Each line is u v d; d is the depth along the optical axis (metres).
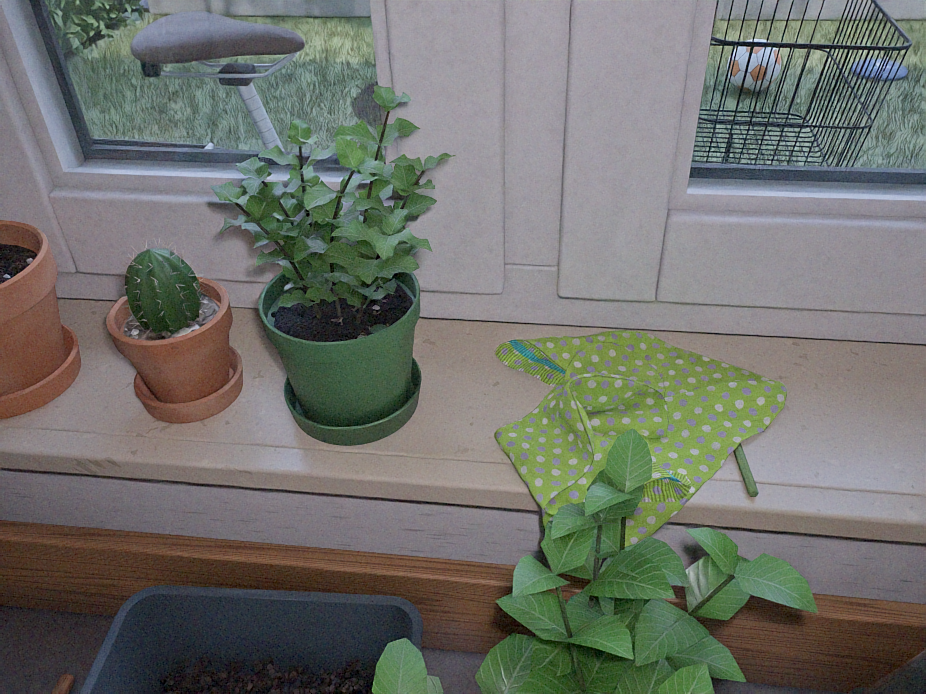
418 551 0.608
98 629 0.641
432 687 0.408
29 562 0.616
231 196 0.462
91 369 0.625
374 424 0.539
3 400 0.570
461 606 0.578
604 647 0.374
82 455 0.554
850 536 0.502
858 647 0.546
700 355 0.612
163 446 0.557
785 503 0.502
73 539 0.598
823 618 0.532
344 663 0.586
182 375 0.550
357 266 0.447
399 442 0.553
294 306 0.537
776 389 0.563
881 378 0.589
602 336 0.614
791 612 0.534
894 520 0.490
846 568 0.556
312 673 0.594
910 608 0.533
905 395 0.574
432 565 0.570
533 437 0.543
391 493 0.534
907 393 0.575
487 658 0.439
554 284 0.625
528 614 0.412
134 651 0.559
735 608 0.419
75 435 0.569
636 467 0.435
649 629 0.413
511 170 0.571
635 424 0.541
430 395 0.589
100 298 0.695
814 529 0.502
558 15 0.503
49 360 0.591
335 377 0.511
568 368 0.595
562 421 0.533
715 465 0.524
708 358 0.609
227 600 0.563
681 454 0.532
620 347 0.609
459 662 0.609
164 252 0.531
